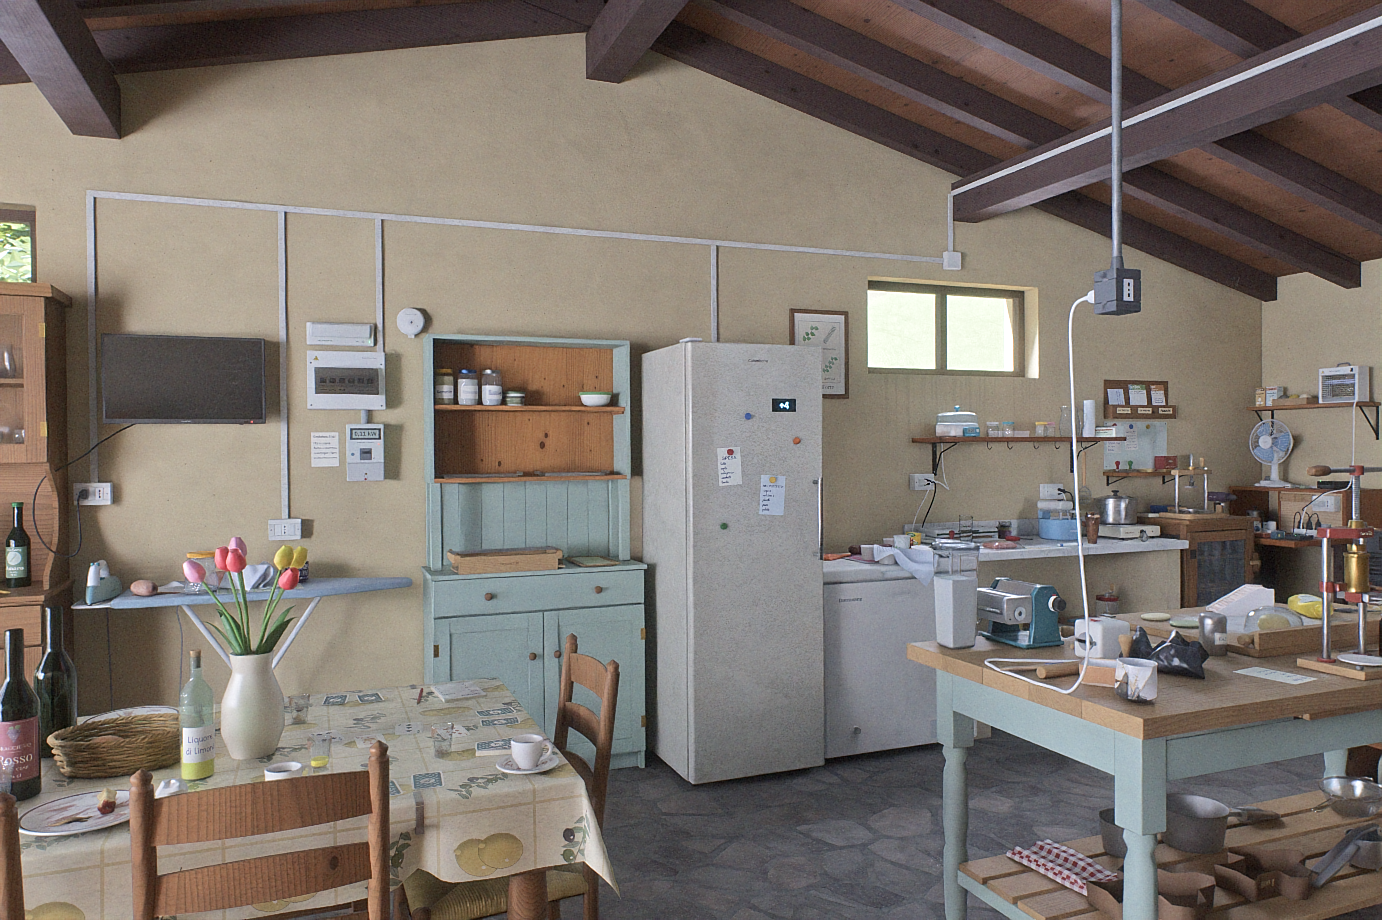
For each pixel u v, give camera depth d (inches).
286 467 151.73
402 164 158.35
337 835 63.26
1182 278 223.21
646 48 157.06
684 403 149.86
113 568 143.45
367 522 156.81
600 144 170.88
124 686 144.14
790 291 185.26
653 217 174.73
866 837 131.81
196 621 138.41
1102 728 85.35
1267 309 231.60
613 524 170.40
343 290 155.16
